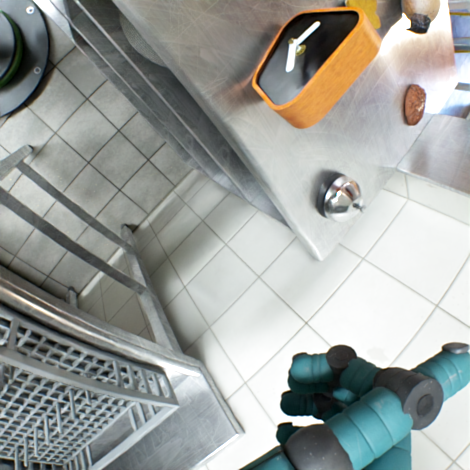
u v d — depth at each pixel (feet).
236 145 1.109
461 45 5.661
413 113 1.541
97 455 1.933
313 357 0.357
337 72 0.696
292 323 1.941
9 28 2.002
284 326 1.962
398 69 1.371
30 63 2.495
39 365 0.985
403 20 1.228
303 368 0.347
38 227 1.963
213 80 0.911
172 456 1.618
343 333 1.676
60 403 1.427
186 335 2.441
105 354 1.467
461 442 0.895
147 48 1.252
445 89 1.762
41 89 2.810
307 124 0.820
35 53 2.473
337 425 0.204
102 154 3.615
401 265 1.702
